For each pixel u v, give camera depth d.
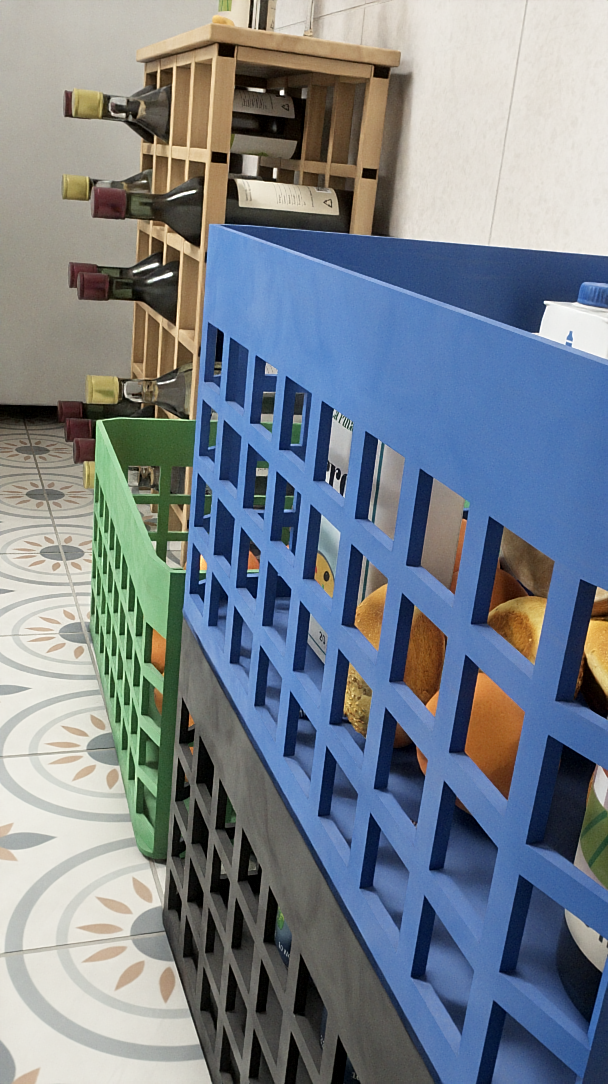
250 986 0.492
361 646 0.358
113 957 0.649
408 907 0.326
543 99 0.884
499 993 0.275
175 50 1.208
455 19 1.032
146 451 1.038
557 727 0.247
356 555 0.365
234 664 0.513
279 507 0.444
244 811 0.494
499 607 0.509
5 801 0.789
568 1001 0.342
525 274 0.609
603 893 0.245
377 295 0.337
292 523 0.618
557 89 0.864
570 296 0.624
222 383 0.513
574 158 0.843
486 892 0.390
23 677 0.971
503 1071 0.312
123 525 0.812
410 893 0.324
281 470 0.432
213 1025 0.578
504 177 0.948
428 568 0.501
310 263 0.394
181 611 0.674
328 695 0.387
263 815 0.466
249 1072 0.498
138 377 1.523
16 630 1.061
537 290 0.616
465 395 0.284
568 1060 0.259
